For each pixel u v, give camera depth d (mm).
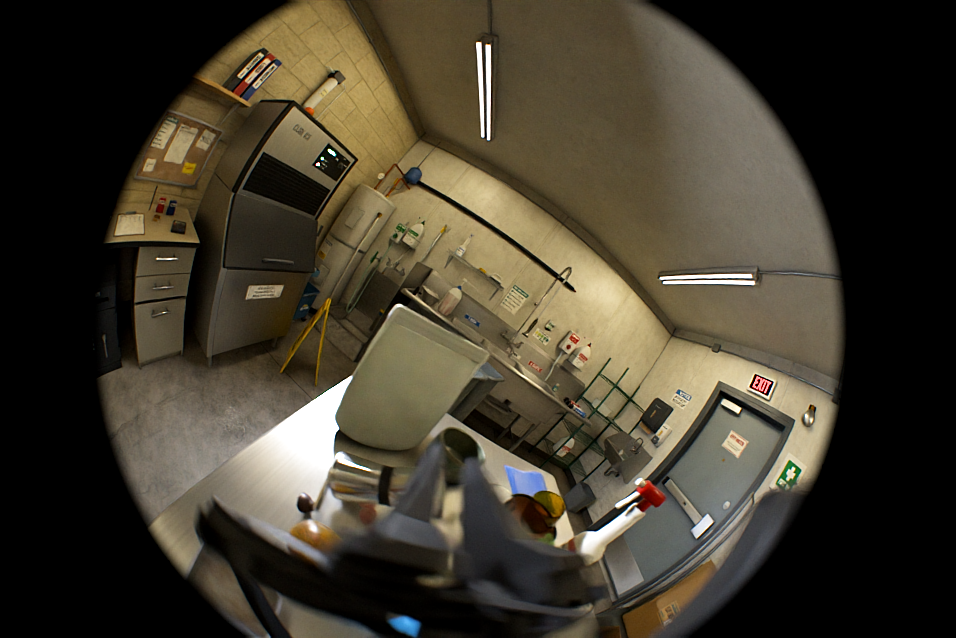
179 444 340
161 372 413
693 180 692
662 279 1793
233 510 111
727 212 618
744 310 960
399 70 1091
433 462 94
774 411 555
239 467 165
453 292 2305
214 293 641
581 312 2477
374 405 349
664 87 325
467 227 2415
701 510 816
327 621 65
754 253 581
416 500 66
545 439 2663
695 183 695
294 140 680
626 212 1502
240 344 981
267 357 1294
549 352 2575
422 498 69
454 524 332
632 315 2432
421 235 2349
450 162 2290
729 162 366
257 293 956
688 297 1663
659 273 1788
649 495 267
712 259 1020
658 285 2020
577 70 567
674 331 2399
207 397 665
